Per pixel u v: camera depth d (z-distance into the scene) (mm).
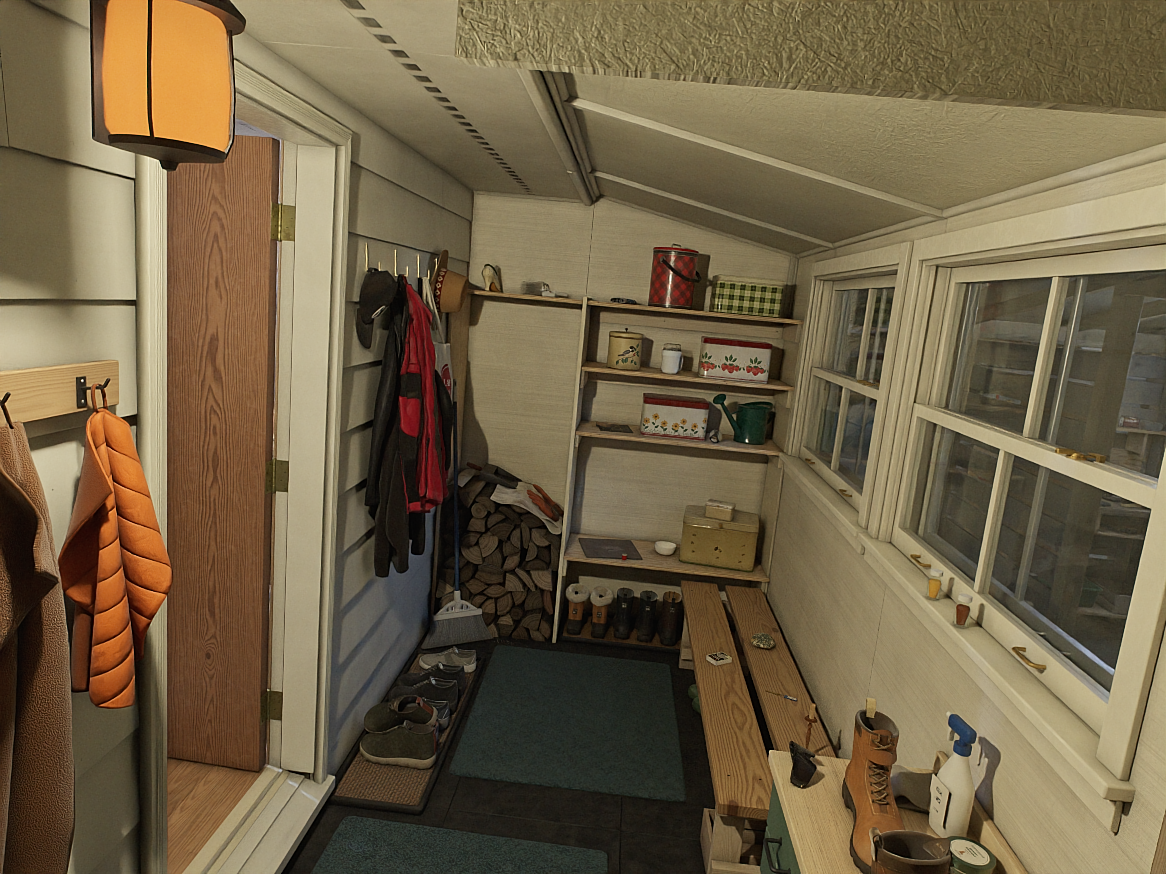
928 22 950
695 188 3058
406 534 2964
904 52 958
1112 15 935
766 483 4307
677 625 4489
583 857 2568
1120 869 1211
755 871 2407
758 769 2415
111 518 1301
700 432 4008
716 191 2979
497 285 4131
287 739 2628
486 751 3107
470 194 4164
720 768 2402
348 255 2507
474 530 4056
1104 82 948
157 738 1615
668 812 2846
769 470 4259
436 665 3464
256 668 2549
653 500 4424
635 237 4188
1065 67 948
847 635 2666
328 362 2407
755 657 3202
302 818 2487
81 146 1271
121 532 1337
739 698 2849
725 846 2431
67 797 1226
